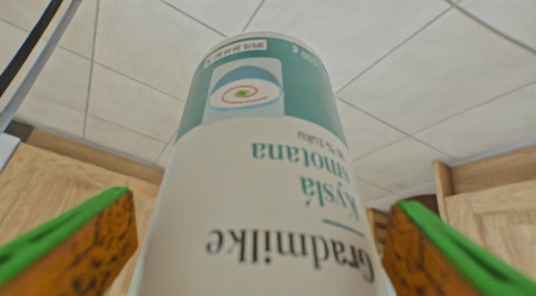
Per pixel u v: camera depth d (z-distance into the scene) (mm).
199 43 836
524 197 907
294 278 51
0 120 166
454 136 1022
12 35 933
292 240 55
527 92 841
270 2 703
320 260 55
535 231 872
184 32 812
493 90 841
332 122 84
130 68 967
